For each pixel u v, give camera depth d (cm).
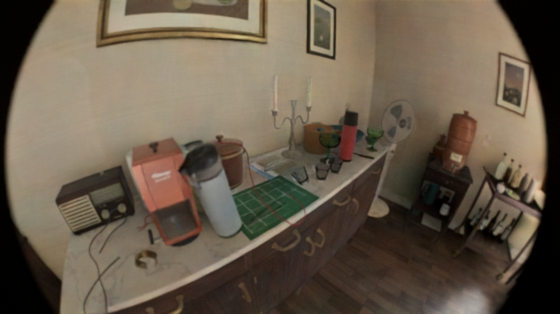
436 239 118.5
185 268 34.8
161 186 34.0
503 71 59.4
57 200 26.9
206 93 69.5
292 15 81.8
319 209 66.8
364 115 181.7
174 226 44.0
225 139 68.3
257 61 79.7
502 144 77.9
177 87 60.7
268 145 102.7
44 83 23.2
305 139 100.6
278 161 87.6
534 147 45.7
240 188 68.0
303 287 104.5
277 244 55.2
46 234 30.2
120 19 35.1
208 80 68.1
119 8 32.8
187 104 65.8
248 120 88.2
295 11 81.9
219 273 41.4
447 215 115.9
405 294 85.4
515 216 65.0
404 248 124.6
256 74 82.0
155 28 44.6
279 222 51.2
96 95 40.5
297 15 83.8
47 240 30.3
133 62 46.0
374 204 178.3
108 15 30.9
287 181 72.7
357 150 106.5
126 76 46.2
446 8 80.7
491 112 82.5
